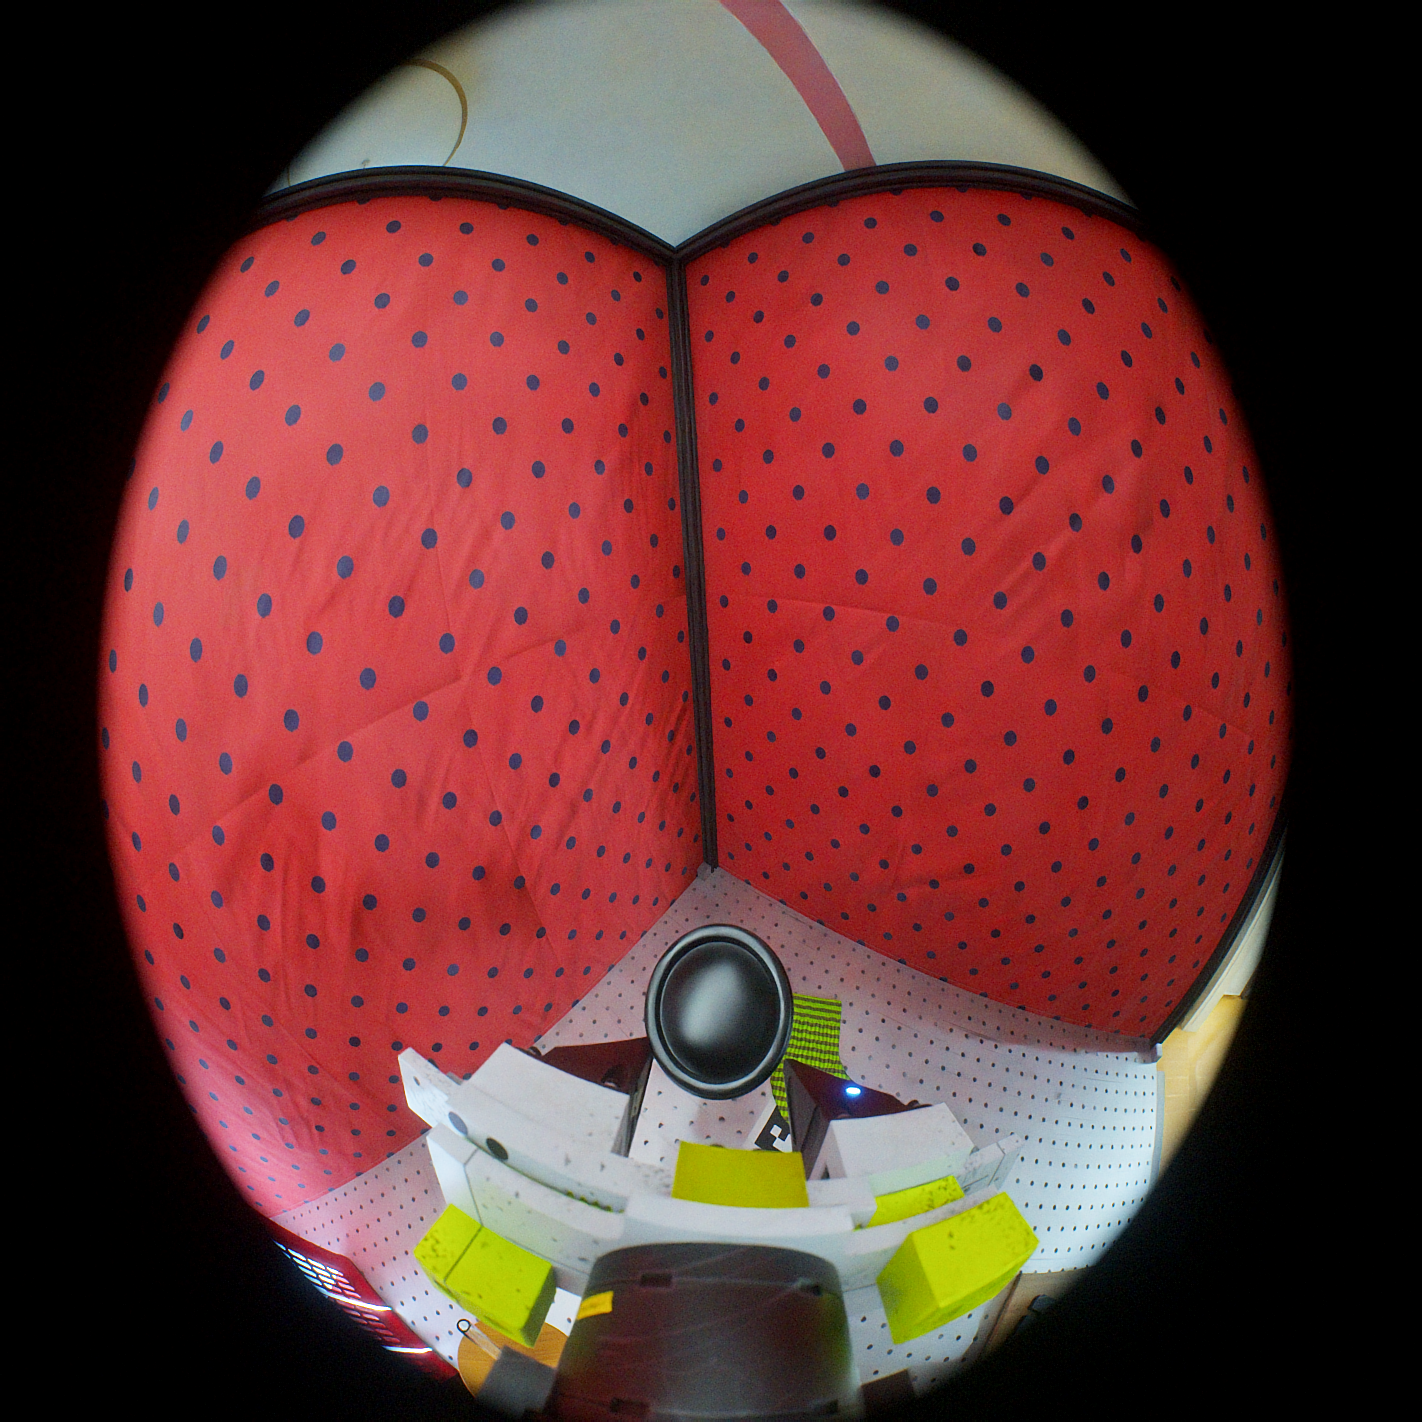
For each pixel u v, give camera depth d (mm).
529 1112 58
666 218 777
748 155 482
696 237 260
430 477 195
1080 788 205
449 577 227
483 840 285
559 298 225
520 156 350
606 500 330
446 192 96
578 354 261
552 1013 375
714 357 332
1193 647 84
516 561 271
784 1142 253
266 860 118
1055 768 224
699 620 453
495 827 294
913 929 380
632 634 393
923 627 291
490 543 249
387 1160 156
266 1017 88
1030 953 264
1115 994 161
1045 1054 208
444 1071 247
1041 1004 252
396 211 76
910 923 382
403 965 219
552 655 318
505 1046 76
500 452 235
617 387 305
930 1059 284
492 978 301
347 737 178
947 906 340
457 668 246
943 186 100
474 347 187
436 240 119
